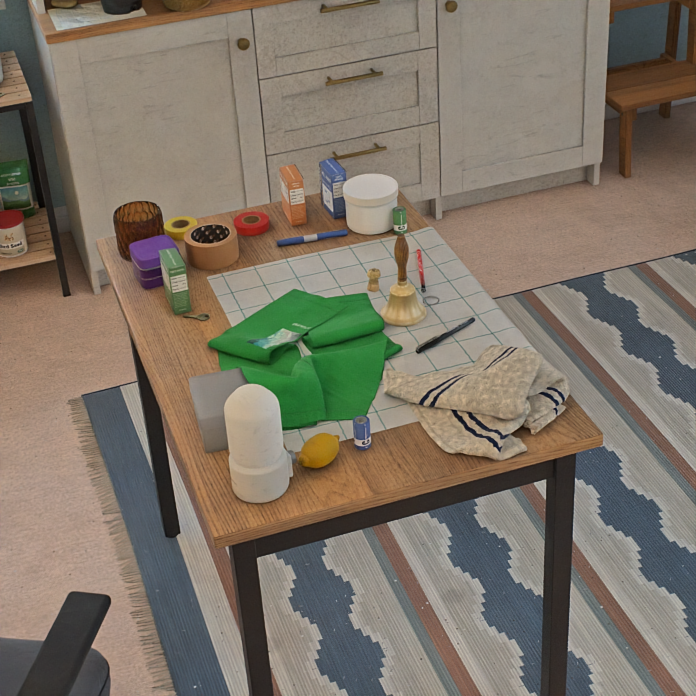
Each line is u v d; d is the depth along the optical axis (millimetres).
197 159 3904
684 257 3997
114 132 3782
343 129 3994
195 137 3867
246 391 1982
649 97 4334
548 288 3902
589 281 3919
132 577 3024
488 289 3926
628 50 4700
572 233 4161
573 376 3542
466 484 2147
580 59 4138
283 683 2742
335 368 2292
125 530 3155
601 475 3212
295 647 2820
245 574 2085
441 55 3973
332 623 2870
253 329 2432
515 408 2109
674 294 3836
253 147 3932
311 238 2678
